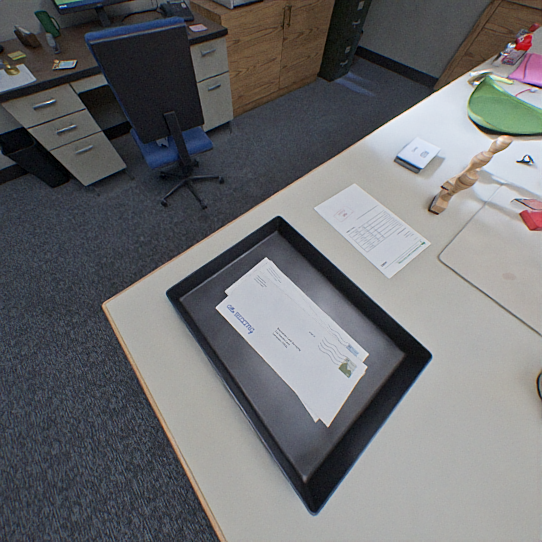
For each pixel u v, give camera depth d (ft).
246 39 5.677
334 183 1.479
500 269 1.172
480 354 0.984
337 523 0.730
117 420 3.386
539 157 1.636
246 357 0.956
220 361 0.937
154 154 4.059
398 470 0.795
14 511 2.910
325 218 1.335
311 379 0.905
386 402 0.812
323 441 0.823
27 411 3.425
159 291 1.103
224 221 5.223
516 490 0.774
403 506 0.751
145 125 3.291
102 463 3.148
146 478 3.080
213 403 0.883
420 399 0.899
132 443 3.258
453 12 6.857
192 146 4.186
